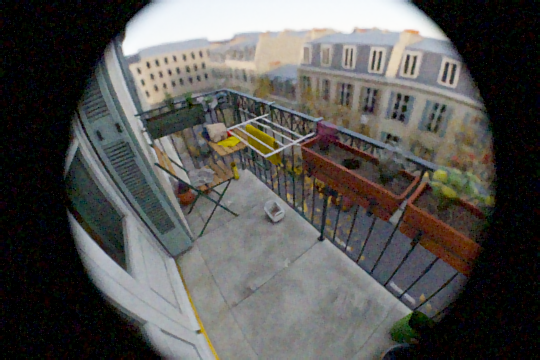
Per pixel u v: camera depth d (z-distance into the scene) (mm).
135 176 1066
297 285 1292
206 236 1669
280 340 1030
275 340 1031
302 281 1311
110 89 826
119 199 1013
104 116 822
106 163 915
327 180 885
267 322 1115
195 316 1144
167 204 1308
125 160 977
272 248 1537
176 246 1468
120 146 934
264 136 1090
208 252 1540
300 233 1633
